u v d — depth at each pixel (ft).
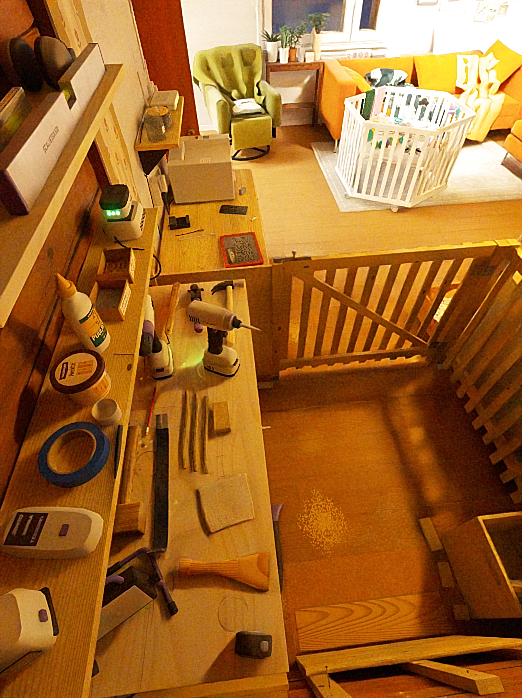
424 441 6.055
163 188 5.594
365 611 4.587
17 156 1.351
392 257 4.836
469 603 4.550
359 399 6.595
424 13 12.603
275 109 11.793
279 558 4.905
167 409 3.419
